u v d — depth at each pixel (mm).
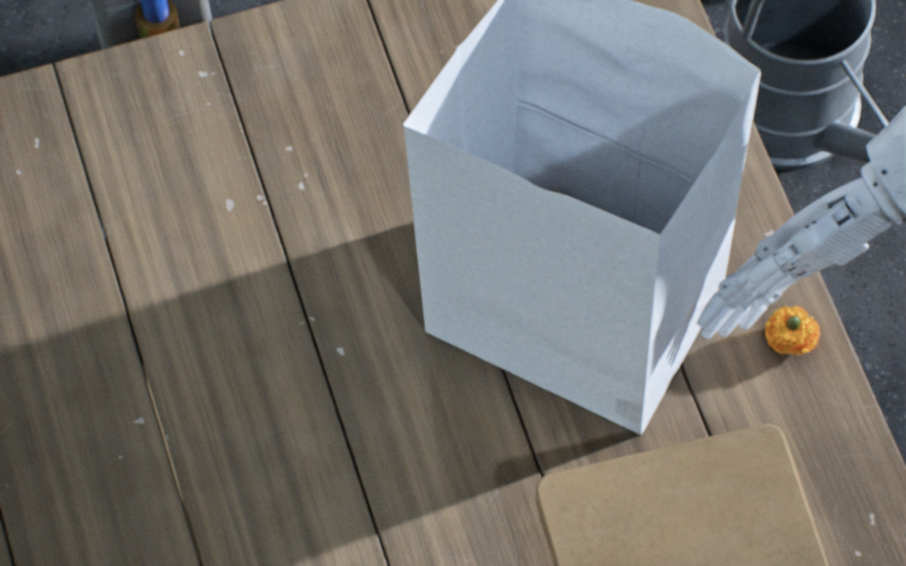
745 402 2109
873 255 3047
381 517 2068
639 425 2082
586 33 1932
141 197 2208
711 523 1964
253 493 2080
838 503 2066
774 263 1956
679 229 1843
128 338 2146
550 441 2096
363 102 2249
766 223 2185
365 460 2091
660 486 1979
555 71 2005
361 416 2109
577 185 2136
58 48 3202
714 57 1888
